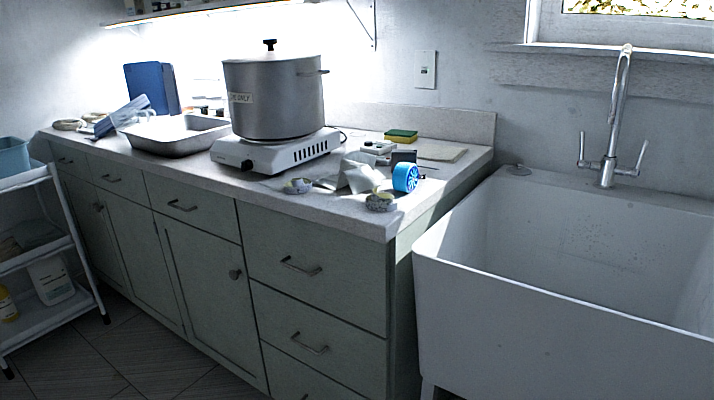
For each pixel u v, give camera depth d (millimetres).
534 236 1099
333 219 827
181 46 1926
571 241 1044
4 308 1673
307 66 1007
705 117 870
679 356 539
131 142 1340
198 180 1078
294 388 1243
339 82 1461
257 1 1237
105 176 1491
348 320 962
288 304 1088
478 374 794
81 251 1726
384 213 808
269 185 978
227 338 1407
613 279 1006
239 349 1383
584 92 1016
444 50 1196
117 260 1796
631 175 953
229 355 1452
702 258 862
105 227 1734
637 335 567
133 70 1785
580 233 1024
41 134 1783
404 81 1310
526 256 1130
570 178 1071
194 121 1508
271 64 960
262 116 1011
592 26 1056
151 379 1582
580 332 623
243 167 1015
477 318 737
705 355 514
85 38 1894
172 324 1664
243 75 979
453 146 1181
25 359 1670
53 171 1565
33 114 1784
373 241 821
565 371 669
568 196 1015
